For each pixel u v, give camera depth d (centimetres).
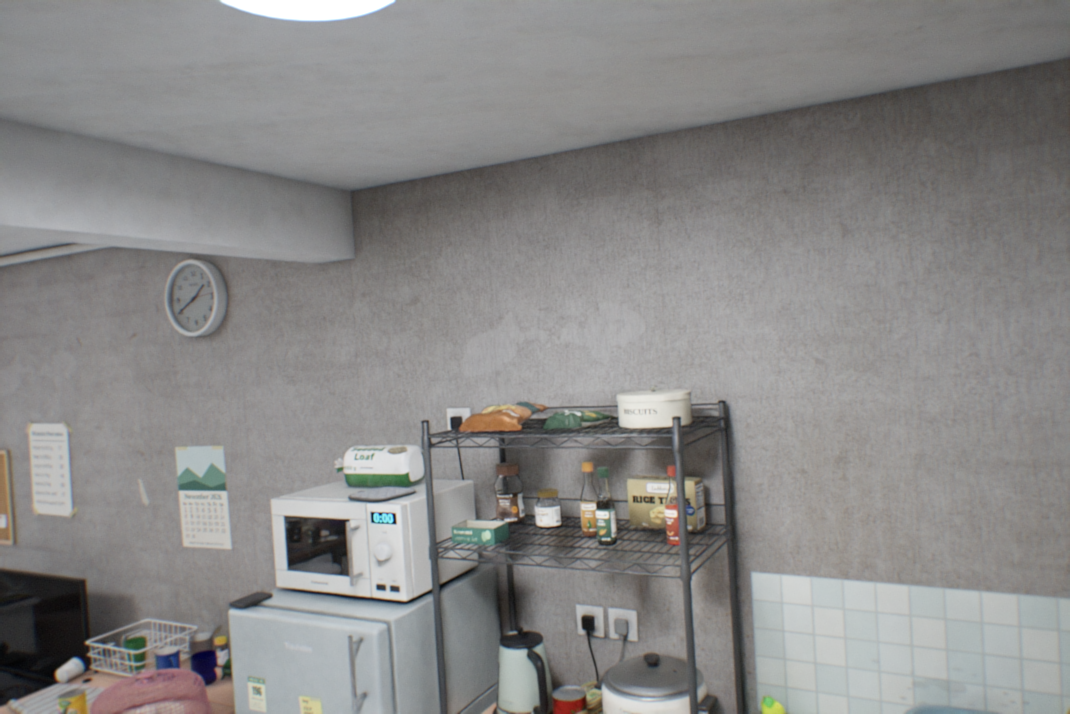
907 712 182.2
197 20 125.8
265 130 188.2
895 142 188.0
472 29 136.2
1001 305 179.4
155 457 313.8
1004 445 180.2
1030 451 177.9
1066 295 173.7
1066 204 173.0
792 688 204.0
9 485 358.4
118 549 326.7
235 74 150.4
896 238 188.7
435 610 204.2
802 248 198.6
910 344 188.2
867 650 195.3
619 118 197.1
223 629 300.0
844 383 195.3
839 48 157.0
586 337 226.6
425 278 251.2
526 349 235.6
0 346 359.4
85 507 335.6
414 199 251.9
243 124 182.3
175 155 205.0
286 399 280.5
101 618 333.6
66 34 127.9
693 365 212.6
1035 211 175.7
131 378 318.6
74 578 313.1
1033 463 177.8
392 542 205.1
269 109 172.6
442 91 167.9
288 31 132.2
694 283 211.5
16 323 353.0
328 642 196.7
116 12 121.2
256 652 208.3
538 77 162.9
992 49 163.3
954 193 182.8
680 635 217.3
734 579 206.2
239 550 294.3
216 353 295.7
